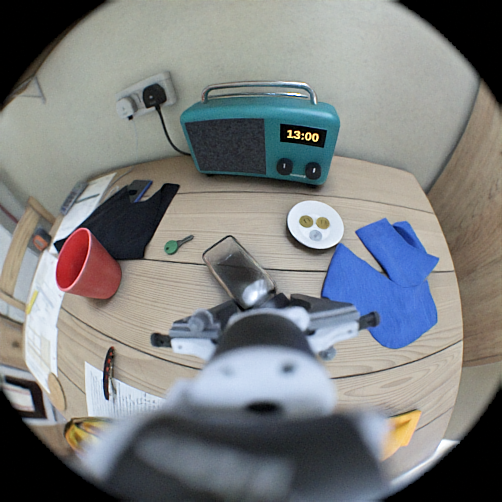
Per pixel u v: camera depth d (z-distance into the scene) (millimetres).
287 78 249
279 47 186
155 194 331
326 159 247
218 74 249
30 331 191
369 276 227
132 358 196
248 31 157
